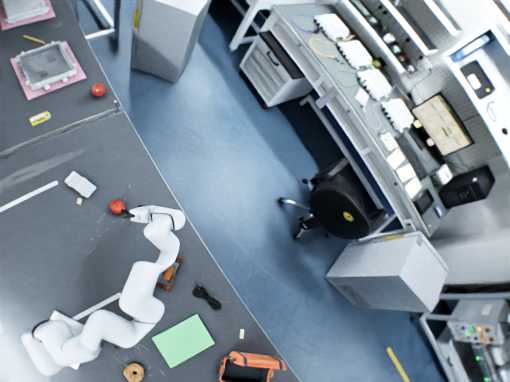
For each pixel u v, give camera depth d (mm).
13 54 1176
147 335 1114
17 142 1100
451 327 2422
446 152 2177
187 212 2201
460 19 1708
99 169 1231
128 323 761
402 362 2610
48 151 1153
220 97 2627
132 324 776
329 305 2458
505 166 2019
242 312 1308
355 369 2373
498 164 2064
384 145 2067
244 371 1217
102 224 1173
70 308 1022
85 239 1127
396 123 2154
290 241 2486
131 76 2325
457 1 1648
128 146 1316
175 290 1219
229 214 2334
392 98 2332
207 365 1169
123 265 1162
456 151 2105
